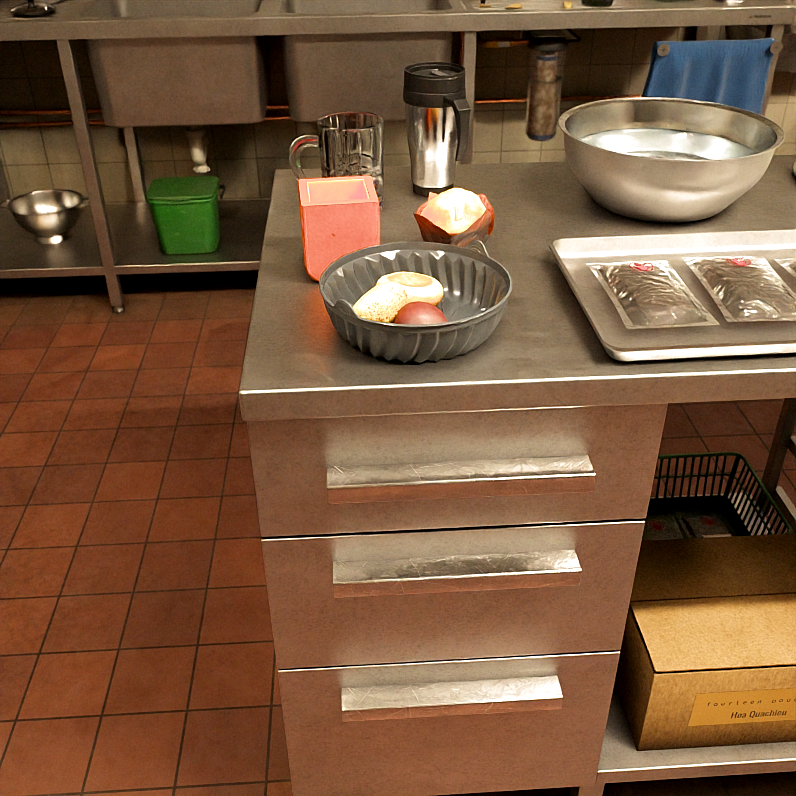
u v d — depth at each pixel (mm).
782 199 1273
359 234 1026
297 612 1048
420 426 911
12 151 3193
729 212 1233
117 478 2161
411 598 1047
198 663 1682
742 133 1277
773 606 1311
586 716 1191
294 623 1058
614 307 991
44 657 1697
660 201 1146
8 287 3060
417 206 1262
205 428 2336
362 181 1072
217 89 2544
